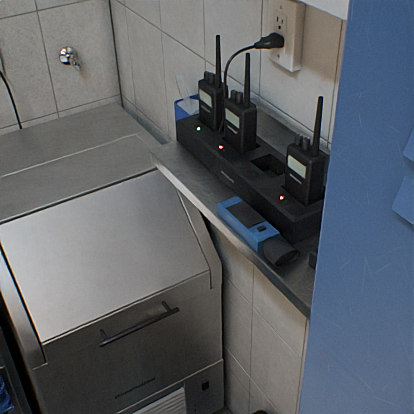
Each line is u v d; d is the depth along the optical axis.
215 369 1.729
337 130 0.298
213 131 1.071
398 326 0.310
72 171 1.469
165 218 1.449
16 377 1.382
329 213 0.329
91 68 1.726
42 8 1.562
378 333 0.328
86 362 1.418
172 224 1.452
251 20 1.094
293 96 1.064
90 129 1.624
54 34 1.616
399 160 0.267
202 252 1.466
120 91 1.818
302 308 0.813
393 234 0.289
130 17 1.561
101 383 1.490
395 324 0.312
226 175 1.002
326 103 0.991
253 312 1.539
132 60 1.652
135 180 1.441
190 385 1.705
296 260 0.869
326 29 0.929
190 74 1.378
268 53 1.048
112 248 1.391
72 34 1.642
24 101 1.673
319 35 0.947
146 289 1.400
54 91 1.705
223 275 1.626
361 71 0.269
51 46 1.629
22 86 1.647
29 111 1.697
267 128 1.147
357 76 0.272
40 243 1.337
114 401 1.558
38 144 1.571
